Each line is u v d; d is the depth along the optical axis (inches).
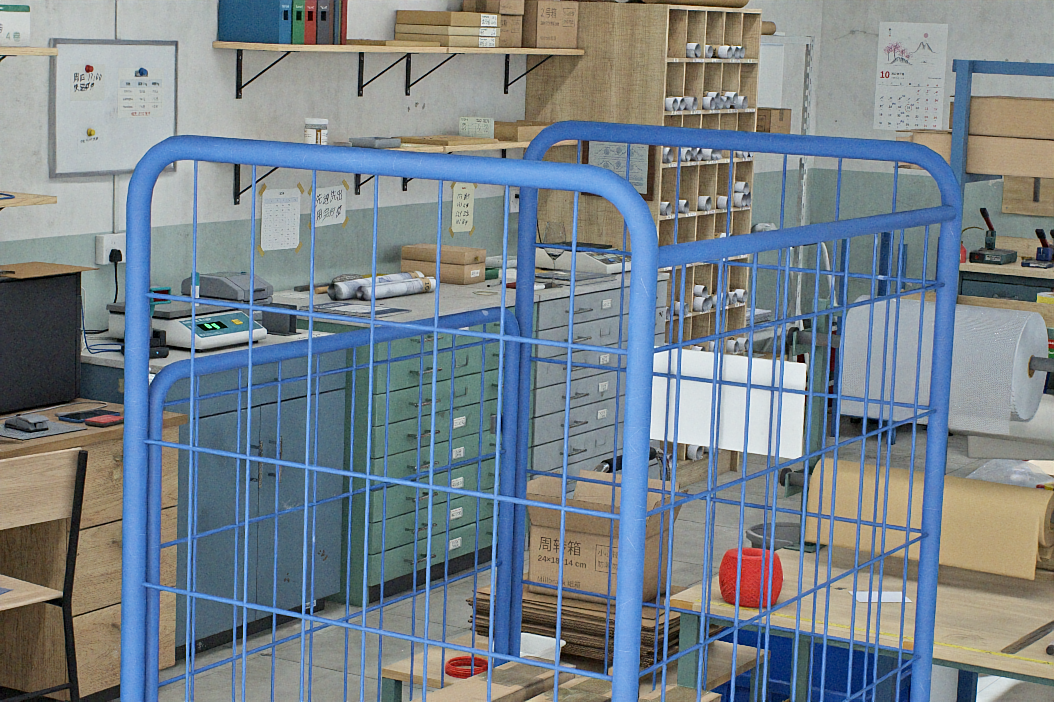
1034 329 164.52
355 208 311.07
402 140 314.54
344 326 274.66
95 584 229.47
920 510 168.05
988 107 173.85
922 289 102.45
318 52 299.88
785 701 180.57
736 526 330.91
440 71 325.82
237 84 285.29
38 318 236.76
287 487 263.40
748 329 86.65
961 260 408.02
